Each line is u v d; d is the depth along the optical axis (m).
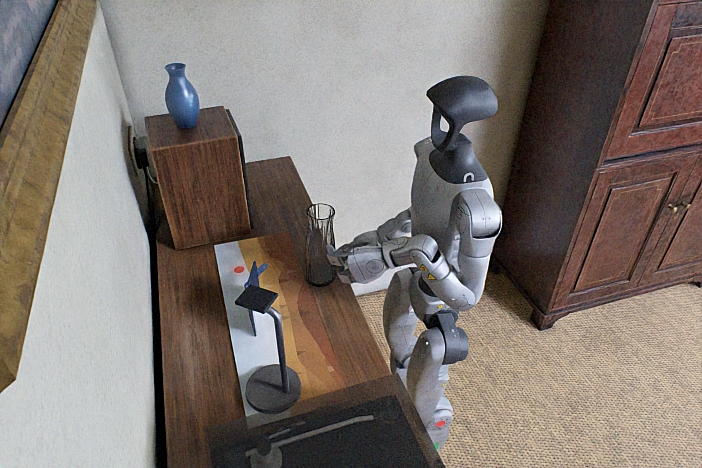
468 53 1.856
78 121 0.863
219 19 1.529
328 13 1.618
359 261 1.121
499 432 1.859
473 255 1.053
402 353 1.641
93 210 0.845
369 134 1.928
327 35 1.658
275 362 1.111
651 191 1.918
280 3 1.556
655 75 1.592
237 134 1.295
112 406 0.725
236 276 1.322
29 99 0.523
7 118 0.478
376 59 1.760
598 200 1.848
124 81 1.549
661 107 1.674
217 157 1.288
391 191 2.123
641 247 2.127
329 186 2.011
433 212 1.116
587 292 2.185
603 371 2.071
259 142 1.806
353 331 1.185
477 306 2.348
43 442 0.467
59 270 0.609
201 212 1.364
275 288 1.289
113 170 1.104
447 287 1.099
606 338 2.205
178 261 1.371
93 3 0.996
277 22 1.586
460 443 1.825
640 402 1.960
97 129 1.016
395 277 1.494
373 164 2.014
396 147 2.001
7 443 0.400
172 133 1.279
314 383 1.070
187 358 1.122
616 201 1.888
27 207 0.444
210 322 1.204
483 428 1.871
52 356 0.532
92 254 0.781
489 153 2.167
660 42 1.510
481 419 1.900
